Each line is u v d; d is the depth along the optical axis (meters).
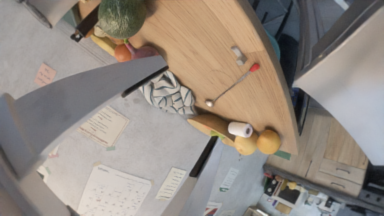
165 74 0.402
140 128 0.551
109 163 0.497
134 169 0.560
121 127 0.507
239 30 0.139
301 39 0.180
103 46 0.359
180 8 0.152
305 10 0.177
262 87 0.212
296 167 1.060
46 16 0.093
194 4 0.136
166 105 0.486
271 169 1.224
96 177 0.469
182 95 0.431
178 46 0.241
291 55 0.740
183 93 0.423
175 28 0.196
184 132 0.674
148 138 0.577
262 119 0.323
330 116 1.015
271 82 0.187
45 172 0.339
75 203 0.415
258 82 0.208
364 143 0.111
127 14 0.136
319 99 0.153
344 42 0.063
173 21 0.182
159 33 0.230
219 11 0.129
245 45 0.156
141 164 0.576
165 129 0.615
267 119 0.306
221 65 0.227
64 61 0.352
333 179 0.689
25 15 0.191
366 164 0.433
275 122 0.293
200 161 0.074
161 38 0.243
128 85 0.055
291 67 0.725
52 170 0.360
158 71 0.070
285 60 0.732
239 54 0.172
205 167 0.071
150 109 0.563
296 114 0.420
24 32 0.216
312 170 0.913
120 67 0.054
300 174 0.991
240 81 0.222
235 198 1.118
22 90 0.265
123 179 0.535
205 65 0.255
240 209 1.266
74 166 0.416
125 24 0.145
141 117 0.547
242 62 0.171
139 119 0.544
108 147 0.487
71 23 0.314
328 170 0.776
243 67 0.198
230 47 0.175
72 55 0.365
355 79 0.077
